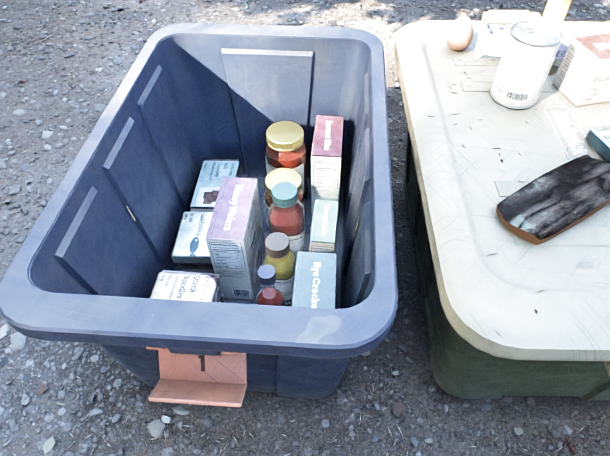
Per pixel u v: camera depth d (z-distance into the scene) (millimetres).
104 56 1426
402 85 752
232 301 846
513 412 722
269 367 638
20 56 1429
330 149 850
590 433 704
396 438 698
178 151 902
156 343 465
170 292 726
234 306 476
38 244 530
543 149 629
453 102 700
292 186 768
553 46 616
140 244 761
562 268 500
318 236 715
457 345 596
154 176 800
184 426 714
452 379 677
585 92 672
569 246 519
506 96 679
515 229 522
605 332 441
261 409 726
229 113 962
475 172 599
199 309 474
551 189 553
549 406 727
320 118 909
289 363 603
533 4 1660
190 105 943
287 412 723
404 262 911
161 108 829
